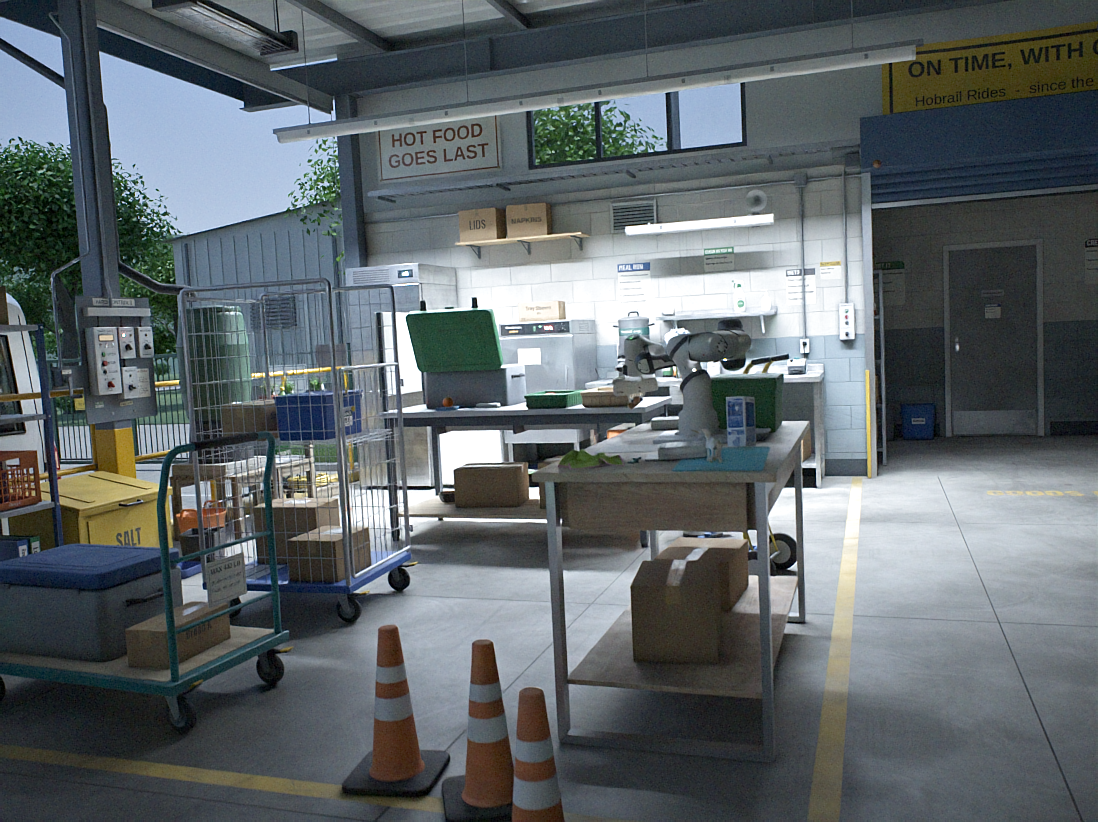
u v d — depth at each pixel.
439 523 6.864
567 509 3.045
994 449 9.233
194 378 6.542
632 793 2.692
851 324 7.868
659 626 3.160
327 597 4.977
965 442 9.853
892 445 9.904
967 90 7.548
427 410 6.248
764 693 2.824
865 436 7.986
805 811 2.545
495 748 2.626
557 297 8.742
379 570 4.713
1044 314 9.968
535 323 8.040
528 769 2.240
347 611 4.477
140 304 6.377
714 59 8.172
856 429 8.004
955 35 7.558
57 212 31.962
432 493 8.251
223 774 2.943
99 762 3.076
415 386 6.767
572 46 8.352
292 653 4.086
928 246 10.267
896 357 10.477
